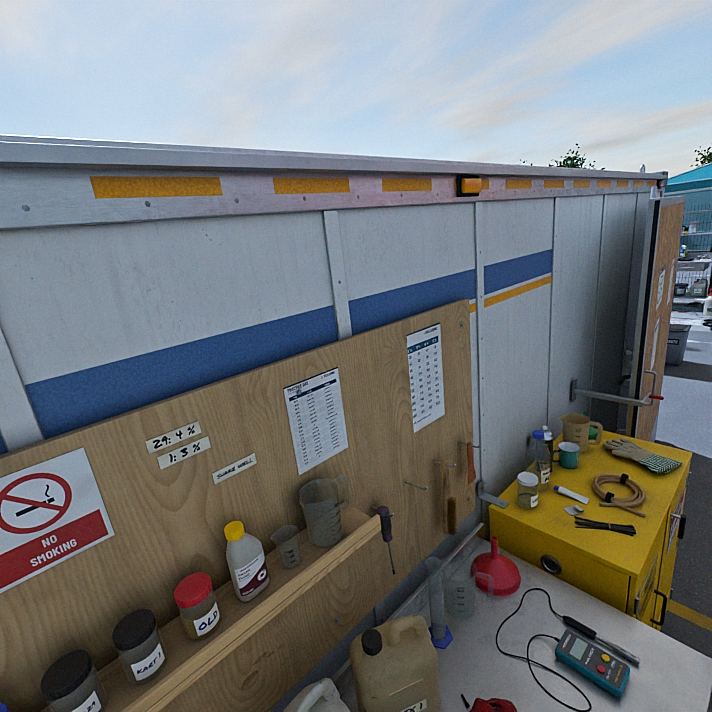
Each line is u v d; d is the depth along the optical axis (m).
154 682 0.619
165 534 0.692
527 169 1.371
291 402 0.835
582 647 1.039
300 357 0.835
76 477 0.586
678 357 4.778
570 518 1.382
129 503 0.643
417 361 1.112
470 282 1.310
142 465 0.649
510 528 1.443
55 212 0.547
